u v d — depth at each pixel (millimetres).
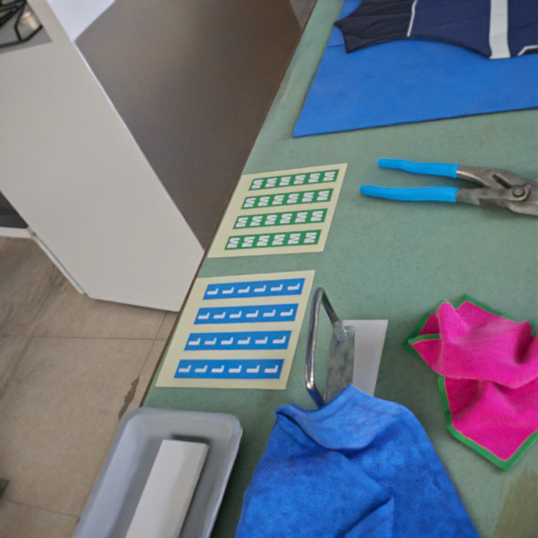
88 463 1671
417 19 1042
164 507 595
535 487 491
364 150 869
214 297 781
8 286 2391
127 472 644
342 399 527
